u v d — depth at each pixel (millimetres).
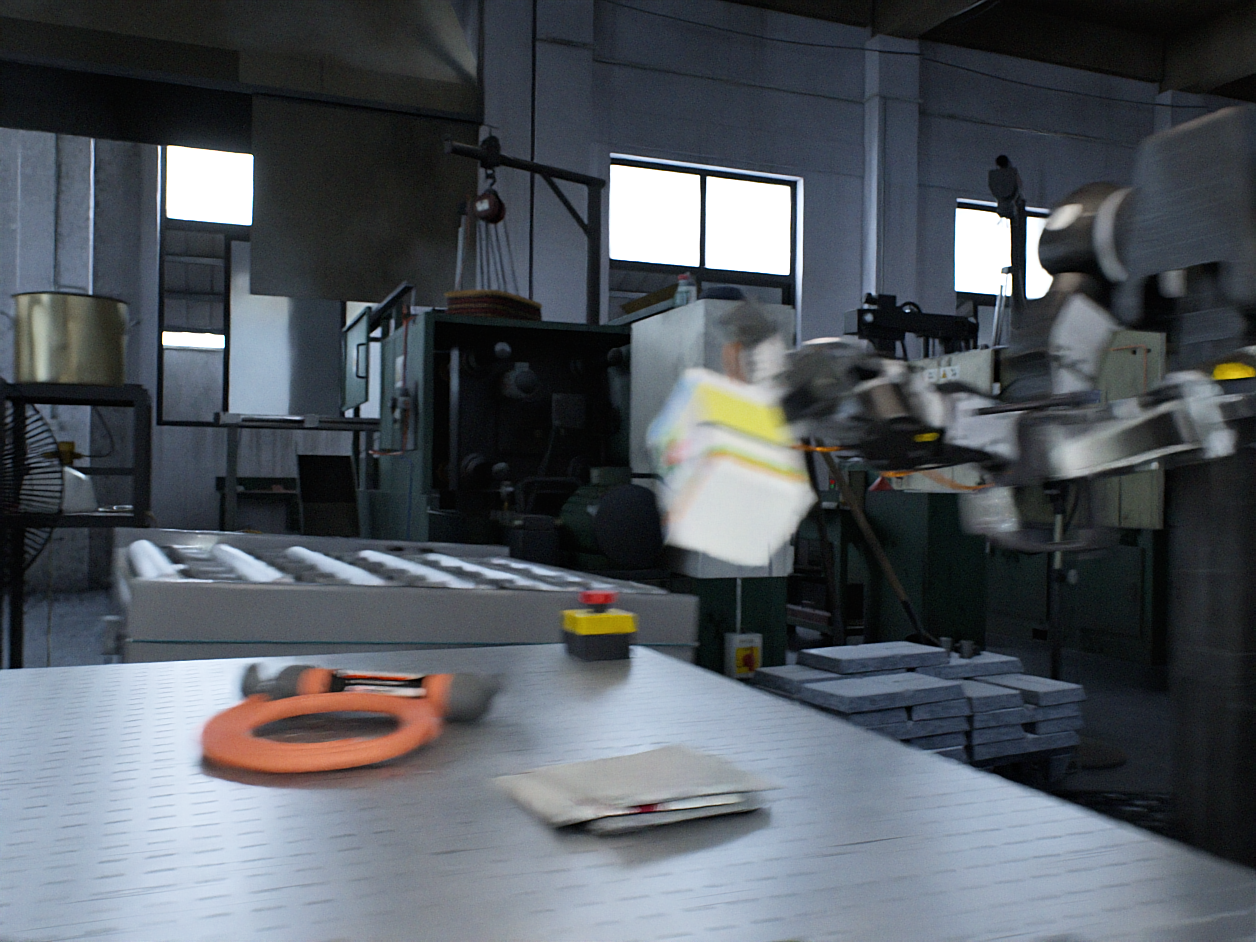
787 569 3978
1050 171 12390
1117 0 11877
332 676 992
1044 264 1051
